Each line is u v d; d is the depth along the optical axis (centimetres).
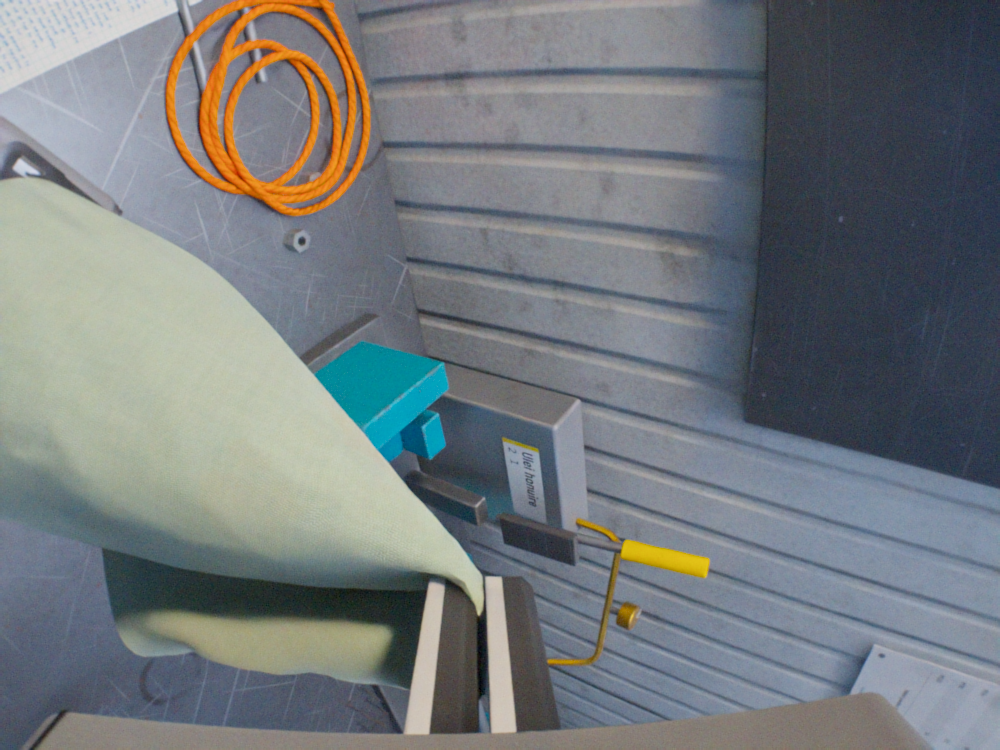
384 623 13.6
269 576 13.2
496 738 5.8
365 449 13.7
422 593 13.7
